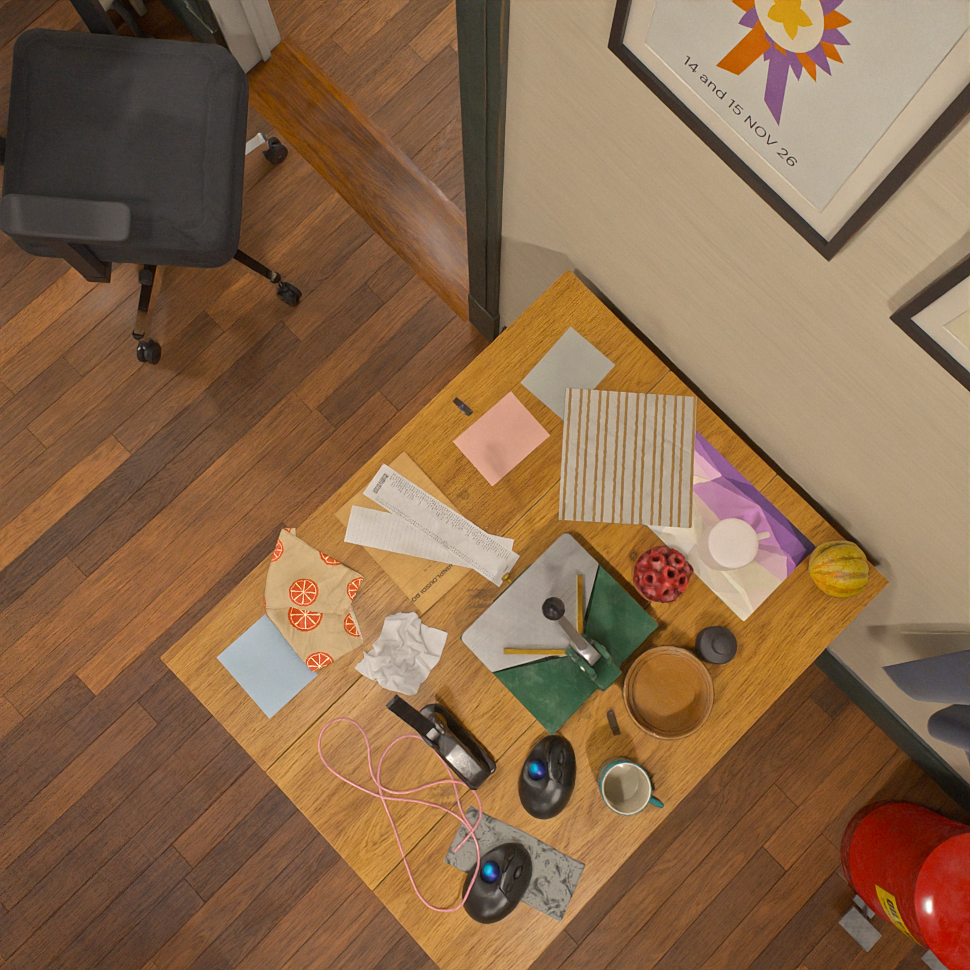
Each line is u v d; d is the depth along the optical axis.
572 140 1.352
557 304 1.638
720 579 1.578
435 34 2.650
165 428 2.494
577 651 1.371
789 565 1.583
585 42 1.145
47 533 2.454
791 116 0.939
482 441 1.604
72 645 2.418
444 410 1.611
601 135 1.277
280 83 2.620
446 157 2.604
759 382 1.462
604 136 1.272
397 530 1.577
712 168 1.128
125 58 2.085
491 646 1.510
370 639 1.558
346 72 2.631
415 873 1.511
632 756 1.539
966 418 1.111
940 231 0.913
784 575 1.581
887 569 1.634
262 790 2.377
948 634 1.647
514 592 1.522
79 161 2.053
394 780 1.530
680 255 1.352
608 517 1.590
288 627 1.546
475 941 1.500
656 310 1.563
